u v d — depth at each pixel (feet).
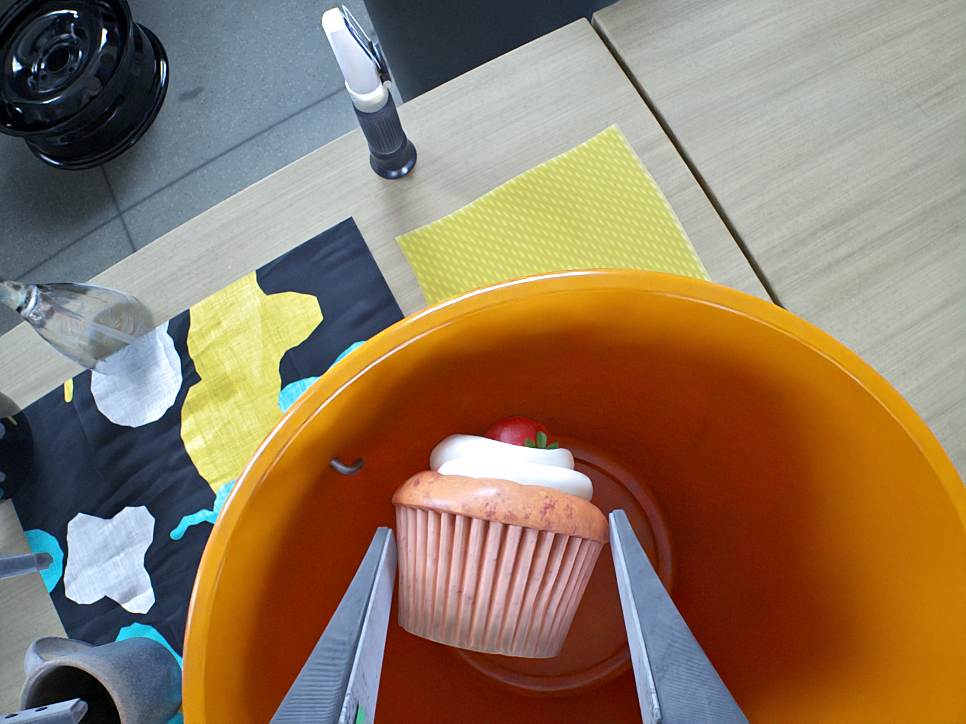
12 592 1.501
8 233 4.464
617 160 1.612
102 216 4.450
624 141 1.619
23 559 0.528
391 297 1.578
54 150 4.302
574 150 1.619
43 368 1.584
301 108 4.515
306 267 1.595
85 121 4.156
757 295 1.555
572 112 1.637
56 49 4.155
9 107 4.347
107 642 1.475
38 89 4.052
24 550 1.516
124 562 1.503
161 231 4.415
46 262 4.416
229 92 4.557
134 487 1.529
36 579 1.505
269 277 1.594
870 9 1.664
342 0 4.640
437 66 3.132
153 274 1.610
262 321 1.579
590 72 1.653
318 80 4.544
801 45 1.651
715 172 1.603
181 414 1.552
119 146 4.481
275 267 1.598
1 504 1.535
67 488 1.534
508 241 1.590
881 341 1.529
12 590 1.502
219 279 1.602
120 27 4.143
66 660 1.177
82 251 4.417
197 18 4.668
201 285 1.601
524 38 2.908
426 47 2.973
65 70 4.142
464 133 1.637
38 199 4.494
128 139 4.486
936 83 1.626
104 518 1.520
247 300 1.588
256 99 4.539
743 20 1.666
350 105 4.505
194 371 1.566
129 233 4.422
